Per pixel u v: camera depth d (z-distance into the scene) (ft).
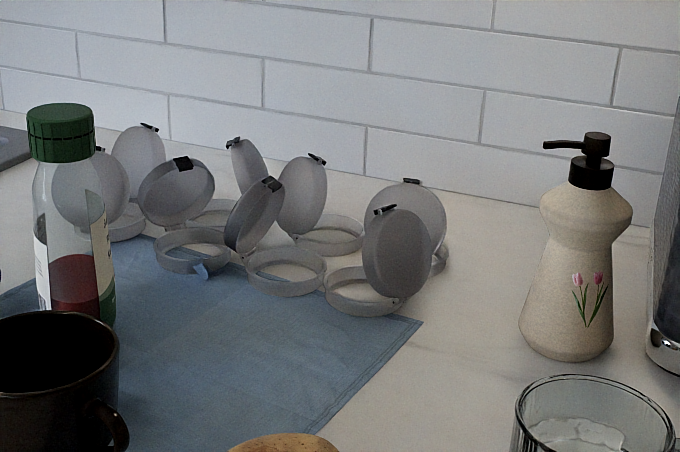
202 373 2.148
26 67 3.791
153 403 2.033
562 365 2.250
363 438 1.953
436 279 2.646
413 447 1.932
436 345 2.312
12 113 3.904
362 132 3.313
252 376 2.146
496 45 3.003
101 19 3.558
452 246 2.856
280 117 3.419
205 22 3.386
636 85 2.882
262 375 2.152
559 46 2.927
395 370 2.200
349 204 3.134
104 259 2.081
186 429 1.952
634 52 2.846
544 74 2.980
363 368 2.197
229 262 2.686
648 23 2.798
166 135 3.653
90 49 3.631
